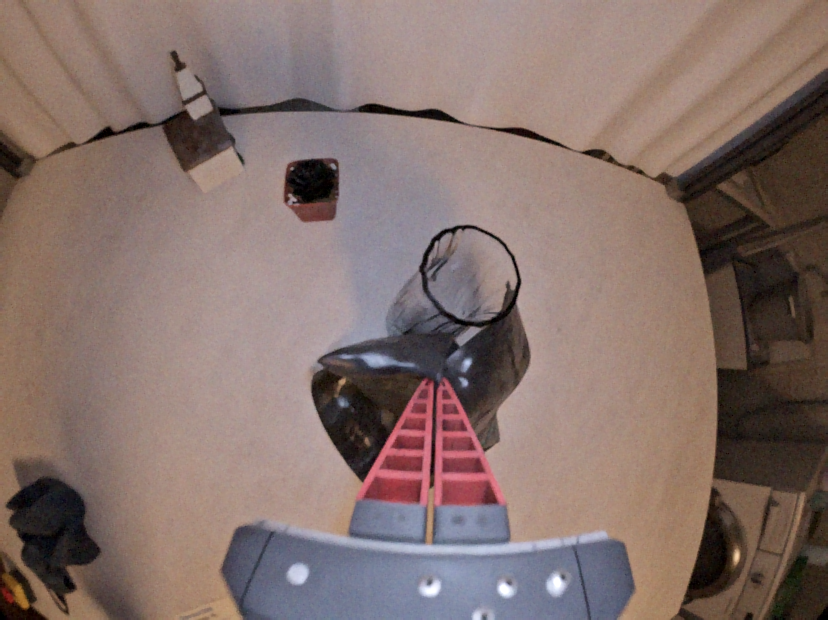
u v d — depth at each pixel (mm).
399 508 84
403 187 418
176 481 278
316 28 291
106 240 325
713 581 399
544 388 385
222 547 267
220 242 358
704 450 412
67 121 276
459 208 425
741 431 864
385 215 403
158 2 183
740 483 491
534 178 464
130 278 323
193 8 209
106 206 334
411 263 394
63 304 287
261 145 400
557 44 298
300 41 317
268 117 414
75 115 281
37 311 269
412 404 138
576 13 242
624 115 407
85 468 242
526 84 378
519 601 50
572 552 61
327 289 369
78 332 287
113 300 311
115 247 326
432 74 387
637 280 458
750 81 214
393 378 169
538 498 348
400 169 425
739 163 354
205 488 285
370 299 374
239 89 371
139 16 187
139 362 303
